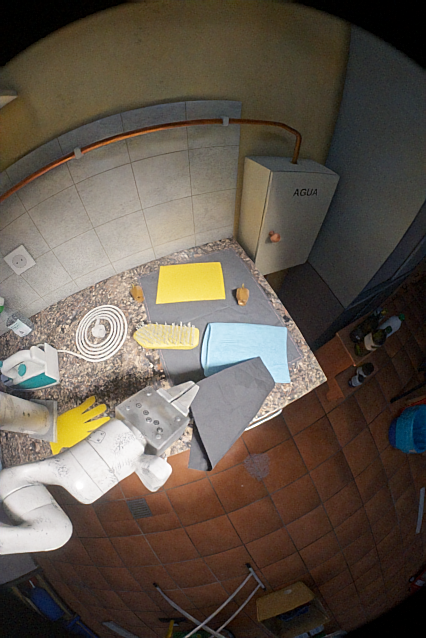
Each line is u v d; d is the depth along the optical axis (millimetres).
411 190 278
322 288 862
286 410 1259
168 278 632
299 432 1185
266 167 414
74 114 193
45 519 85
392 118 176
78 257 523
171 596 523
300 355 520
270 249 673
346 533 740
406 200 312
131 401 268
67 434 413
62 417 434
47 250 441
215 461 370
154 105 253
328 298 846
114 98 204
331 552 670
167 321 569
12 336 550
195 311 584
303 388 480
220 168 470
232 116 330
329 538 749
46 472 130
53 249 451
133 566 669
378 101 167
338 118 331
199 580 638
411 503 699
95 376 496
